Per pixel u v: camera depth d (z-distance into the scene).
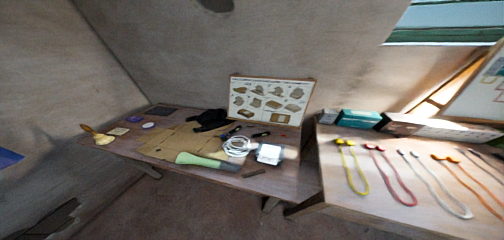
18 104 0.596
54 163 0.740
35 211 0.721
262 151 0.555
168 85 0.935
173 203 1.073
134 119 0.885
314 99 0.708
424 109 0.597
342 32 0.473
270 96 0.681
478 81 0.409
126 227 0.941
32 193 0.696
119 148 0.673
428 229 0.310
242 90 0.710
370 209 0.347
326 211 0.858
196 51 0.681
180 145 0.682
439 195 0.374
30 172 0.673
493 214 0.333
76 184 0.851
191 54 0.702
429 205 0.353
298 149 0.651
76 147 0.807
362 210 0.345
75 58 0.713
